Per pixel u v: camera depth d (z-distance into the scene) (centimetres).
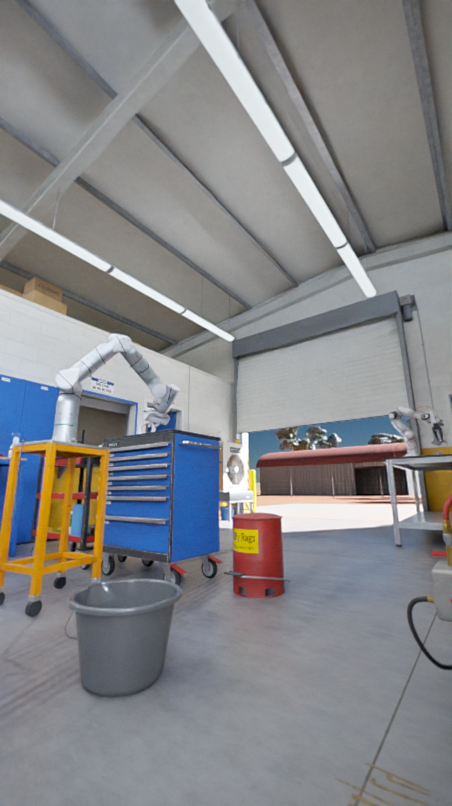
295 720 84.6
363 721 83.9
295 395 710.9
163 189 520.9
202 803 61.9
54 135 433.7
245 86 271.4
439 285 600.8
